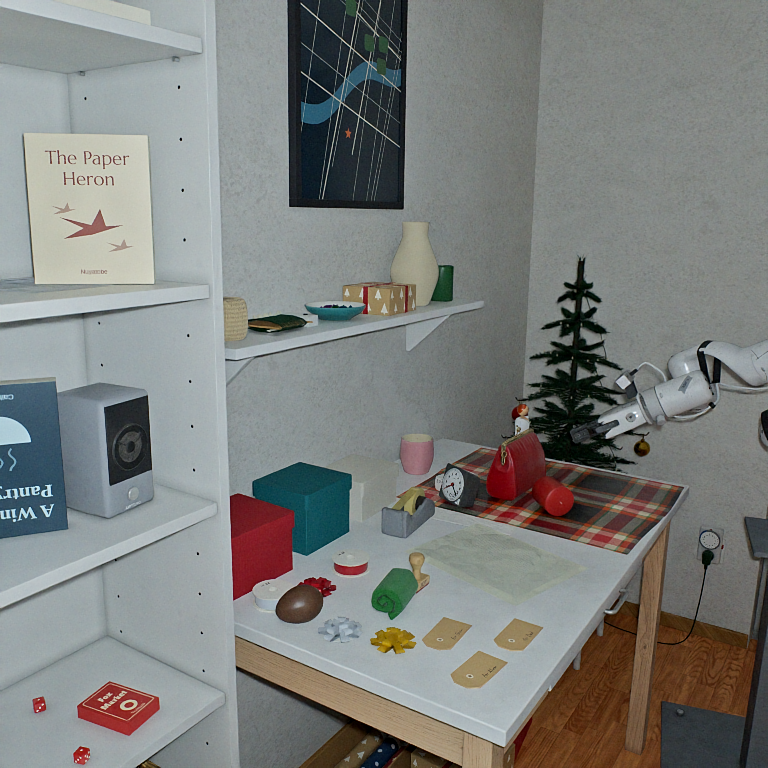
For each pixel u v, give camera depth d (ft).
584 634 3.996
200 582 3.620
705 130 7.514
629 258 8.147
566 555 4.821
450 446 7.059
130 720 3.346
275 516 4.416
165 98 3.191
